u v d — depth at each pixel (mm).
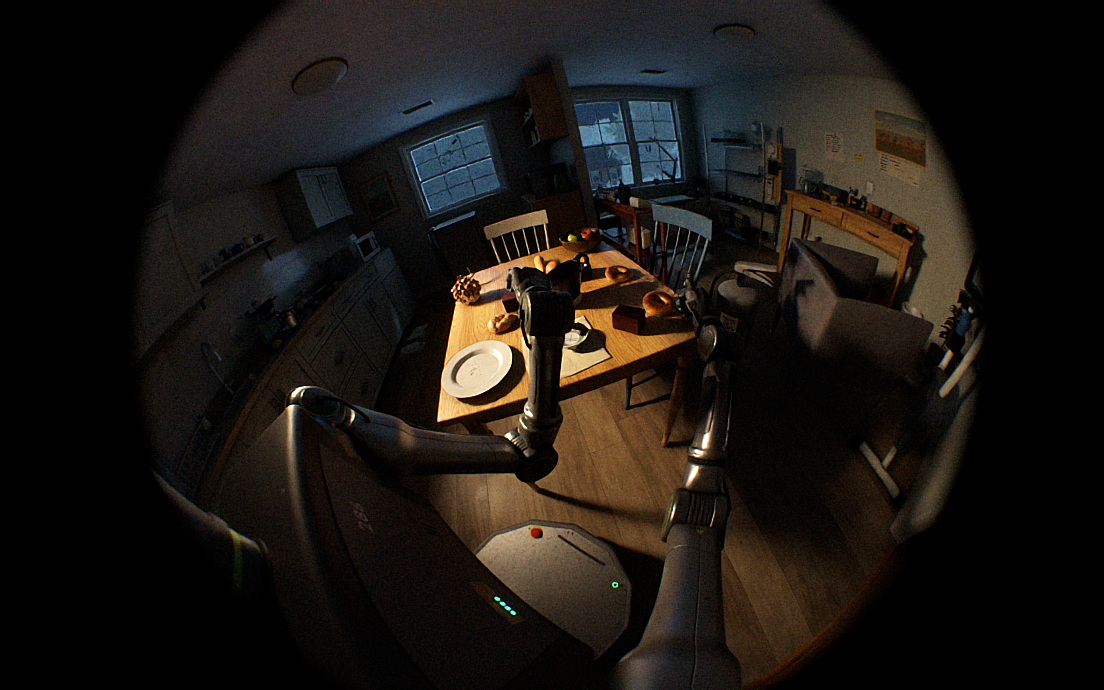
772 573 408
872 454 463
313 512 84
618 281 861
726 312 933
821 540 387
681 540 234
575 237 1138
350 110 945
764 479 747
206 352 491
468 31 668
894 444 355
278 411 694
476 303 977
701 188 2934
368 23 302
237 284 797
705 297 536
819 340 655
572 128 1724
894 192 546
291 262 1400
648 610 487
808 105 941
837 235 1355
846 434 665
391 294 2302
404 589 89
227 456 308
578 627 376
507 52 1038
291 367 869
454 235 2362
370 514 147
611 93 2253
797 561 385
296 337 935
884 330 423
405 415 1551
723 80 1619
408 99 1262
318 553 59
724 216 2706
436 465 347
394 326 2198
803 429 827
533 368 433
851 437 635
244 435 444
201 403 381
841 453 616
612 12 643
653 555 674
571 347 632
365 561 87
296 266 1464
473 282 964
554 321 391
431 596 102
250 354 854
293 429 137
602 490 965
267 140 555
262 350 972
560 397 649
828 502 494
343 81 599
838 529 368
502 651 75
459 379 639
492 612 128
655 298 703
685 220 998
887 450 429
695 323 514
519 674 54
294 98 443
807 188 1273
